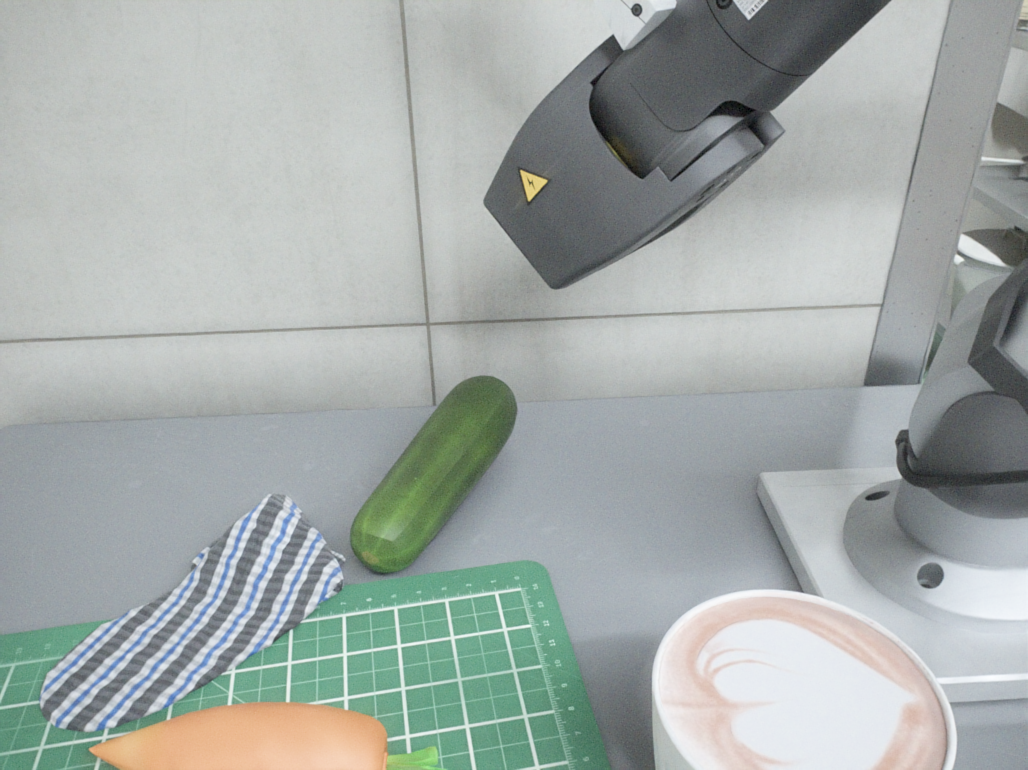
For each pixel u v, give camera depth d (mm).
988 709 371
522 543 469
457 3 486
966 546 391
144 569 457
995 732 361
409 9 486
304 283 570
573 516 488
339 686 385
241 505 502
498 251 566
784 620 294
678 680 273
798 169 548
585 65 389
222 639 405
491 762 351
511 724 366
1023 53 2223
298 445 555
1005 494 338
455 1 485
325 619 420
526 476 522
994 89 527
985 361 327
